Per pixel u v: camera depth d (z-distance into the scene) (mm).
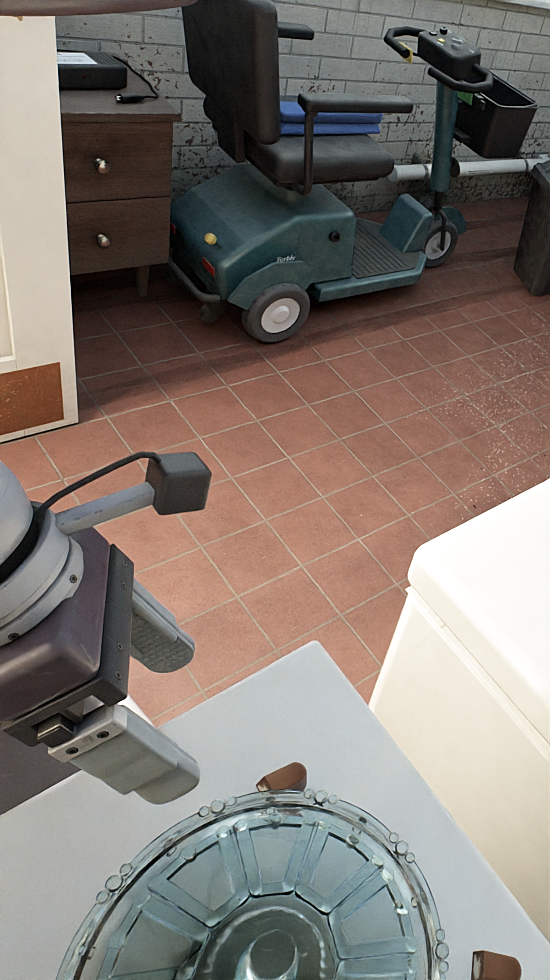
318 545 1719
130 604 401
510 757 710
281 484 1818
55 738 345
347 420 2066
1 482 323
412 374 2318
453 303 2714
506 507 805
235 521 1694
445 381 2347
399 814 534
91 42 1959
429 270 2836
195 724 535
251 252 2035
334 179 2038
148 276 2253
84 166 1781
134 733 365
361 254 2508
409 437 2097
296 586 1619
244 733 541
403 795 545
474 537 757
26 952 415
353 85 2603
